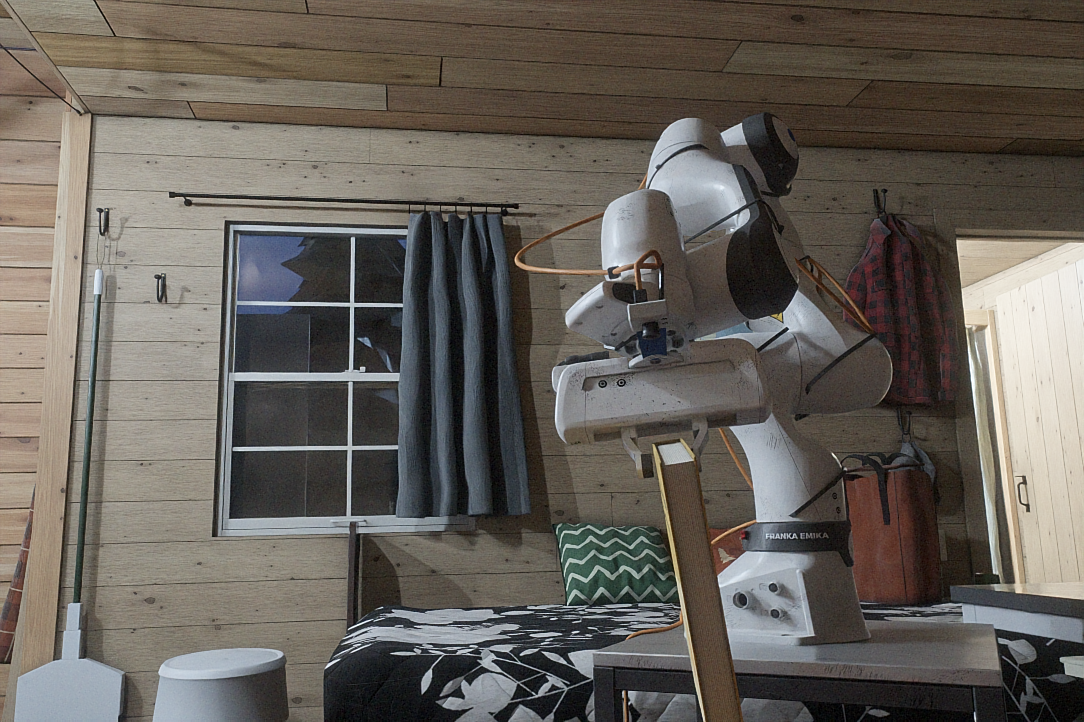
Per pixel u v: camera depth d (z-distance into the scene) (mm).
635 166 3511
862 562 2872
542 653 1845
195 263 3194
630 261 891
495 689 1771
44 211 3600
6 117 3476
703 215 1106
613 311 842
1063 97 3279
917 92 3207
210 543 3036
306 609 3044
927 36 2842
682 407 820
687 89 3142
